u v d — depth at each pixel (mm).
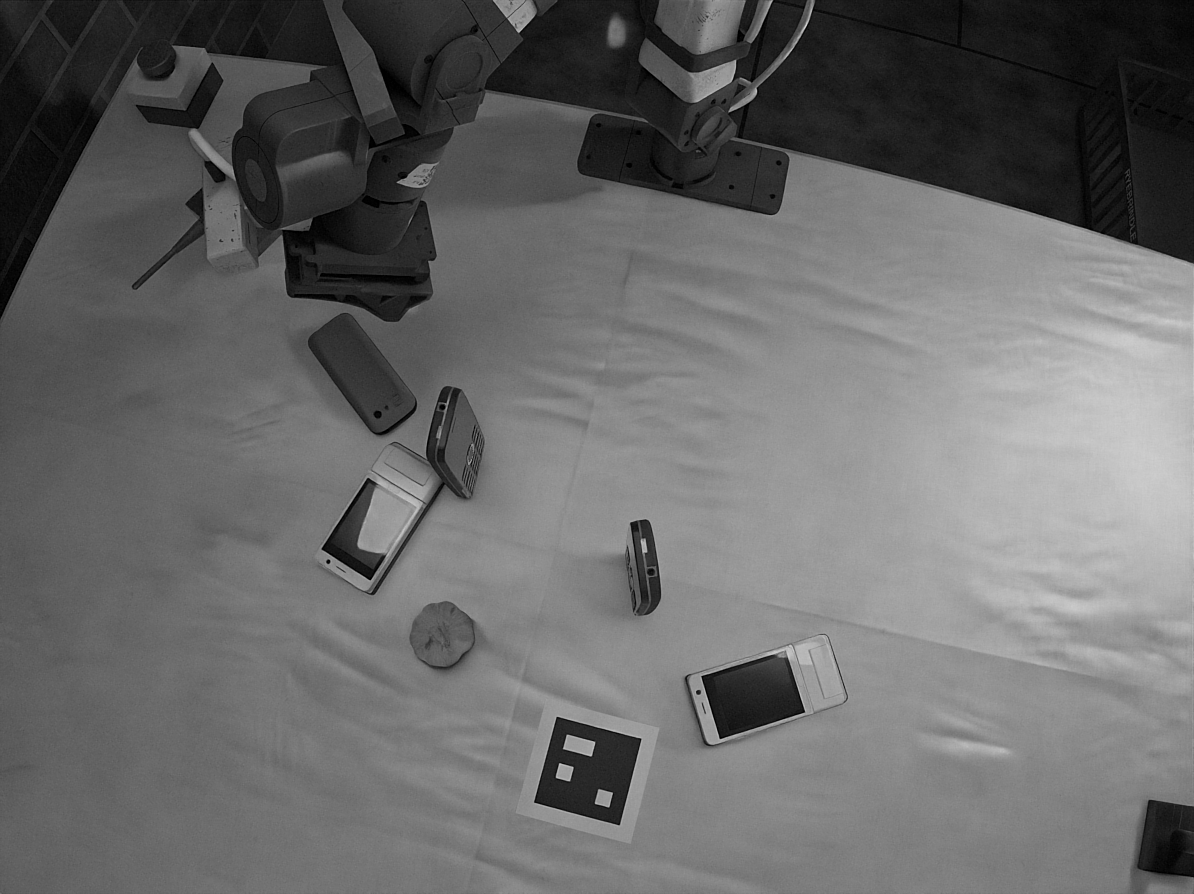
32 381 727
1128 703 629
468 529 682
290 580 672
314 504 690
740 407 707
